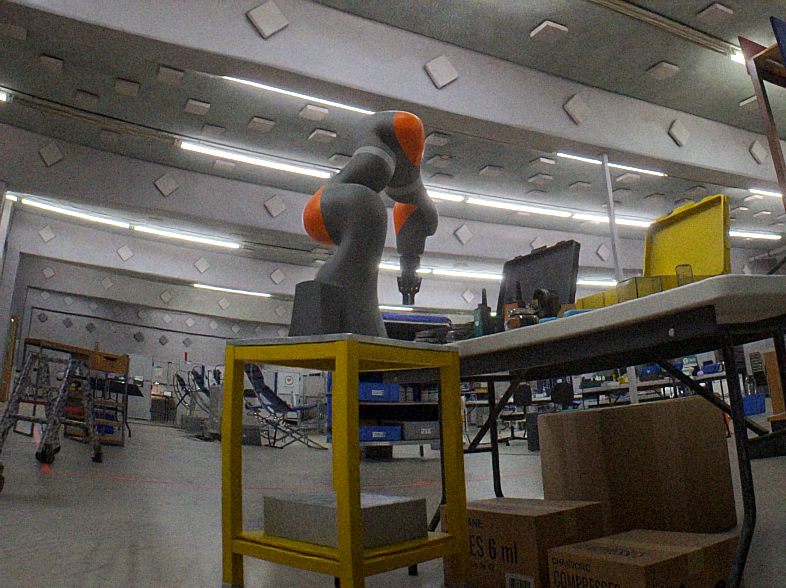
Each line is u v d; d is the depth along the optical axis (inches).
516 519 54.65
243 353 55.85
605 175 300.89
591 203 476.37
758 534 65.51
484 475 183.41
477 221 492.17
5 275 422.79
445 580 57.57
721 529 71.55
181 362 574.12
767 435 46.25
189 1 210.74
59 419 132.00
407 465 228.77
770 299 47.55
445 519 61.53
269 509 48.99
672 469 74.72
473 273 639.74
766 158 379.86
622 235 566.74
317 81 230.52
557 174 417.04
